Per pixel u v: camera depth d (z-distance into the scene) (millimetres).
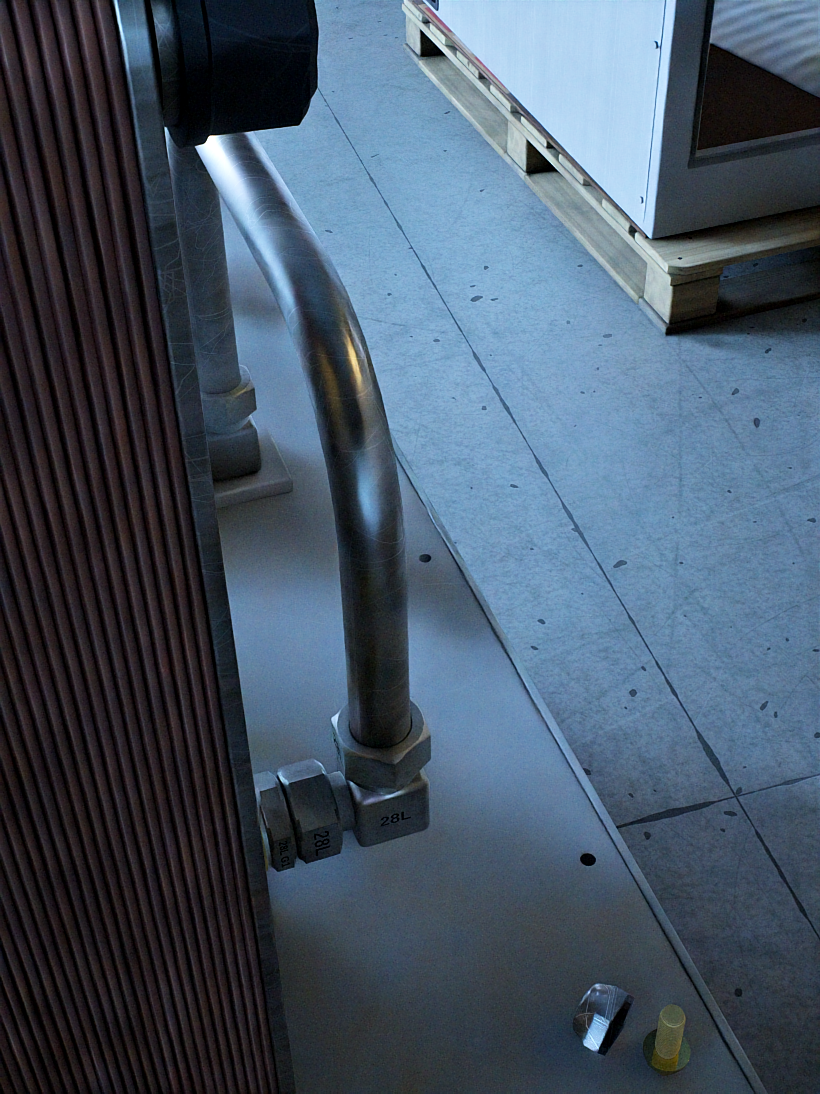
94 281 252
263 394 1037
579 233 2553
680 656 1809
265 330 1098
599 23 2308
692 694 1761
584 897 718
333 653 845
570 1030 664
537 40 2551
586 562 1940
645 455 2109
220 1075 424
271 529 927
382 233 2595
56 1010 378
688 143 2228
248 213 634
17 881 342
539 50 2553
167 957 379
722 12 2981
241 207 640
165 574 298
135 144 239
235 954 390
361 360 578
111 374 264
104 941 367
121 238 248
